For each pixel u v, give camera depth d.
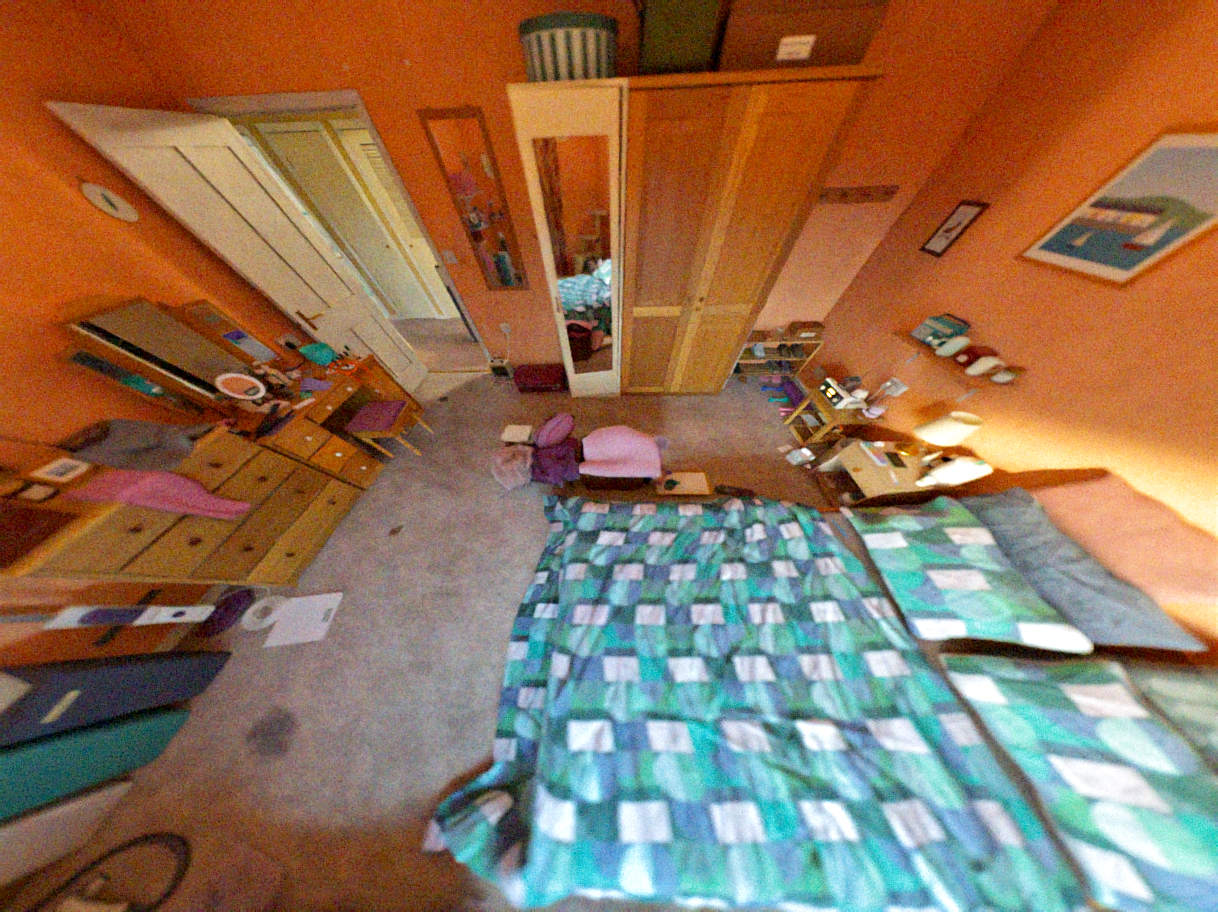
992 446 1.355
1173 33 0.923
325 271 2.063
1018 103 1.279
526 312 2.481
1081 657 0.957
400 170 1.671
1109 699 0.806
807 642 1.067
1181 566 0.836
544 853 0.775
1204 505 0.866
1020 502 1.113
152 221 1.376
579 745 0.901
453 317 4.242
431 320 4.222
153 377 1.346
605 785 0.844
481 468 2.213
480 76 1.363
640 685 0.992
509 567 1.680
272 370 1.742
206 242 1.468
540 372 2.755
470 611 1.524
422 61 1.329
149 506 1.089
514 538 1.805
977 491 1.409
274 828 1.048
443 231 1.945
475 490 2.070
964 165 1.477
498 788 1.070
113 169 1.268
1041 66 1.211
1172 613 0.913
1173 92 0.921
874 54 1.285
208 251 1.565
